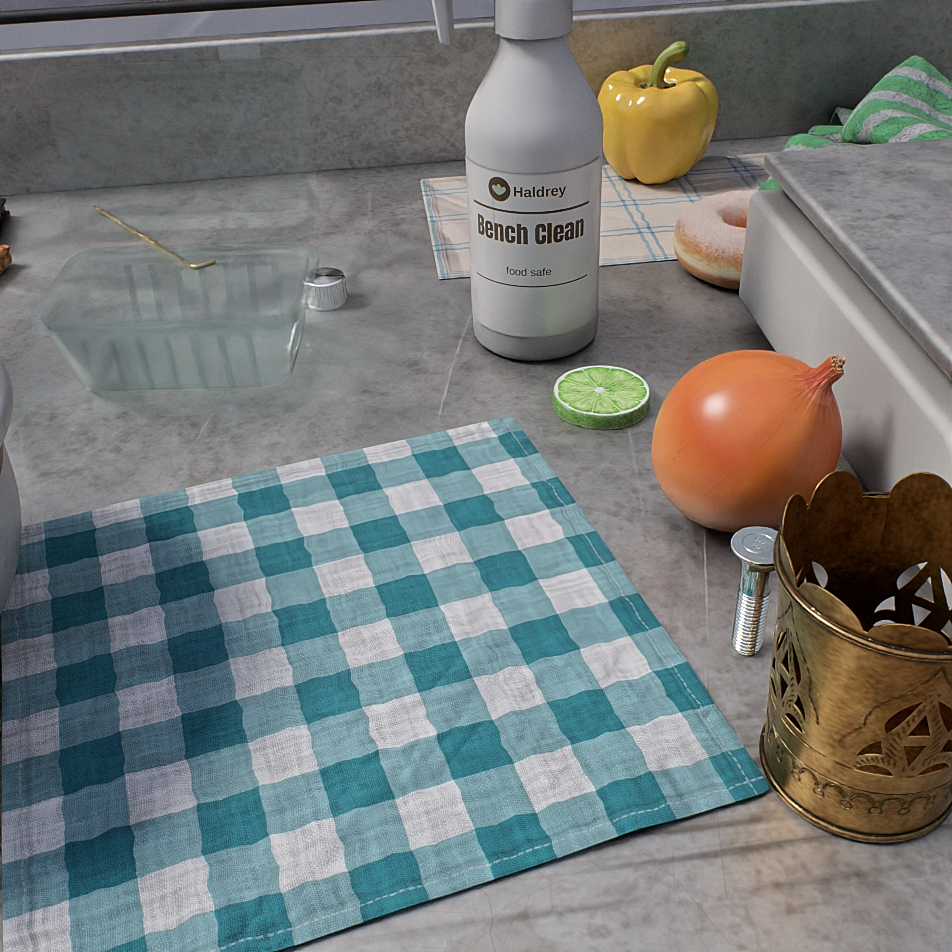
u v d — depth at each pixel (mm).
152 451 552
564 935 335
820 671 325
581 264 579
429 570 470
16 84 790
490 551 479
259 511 508
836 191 535
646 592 456
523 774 381
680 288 672
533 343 598
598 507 503
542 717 402
